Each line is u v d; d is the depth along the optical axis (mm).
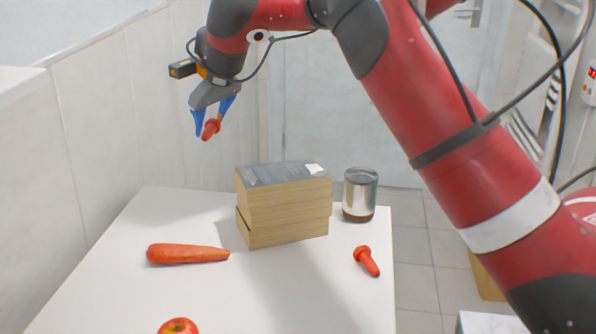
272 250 1030
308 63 2721
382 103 557
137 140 1316
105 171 1160
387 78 536
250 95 2630
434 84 517
